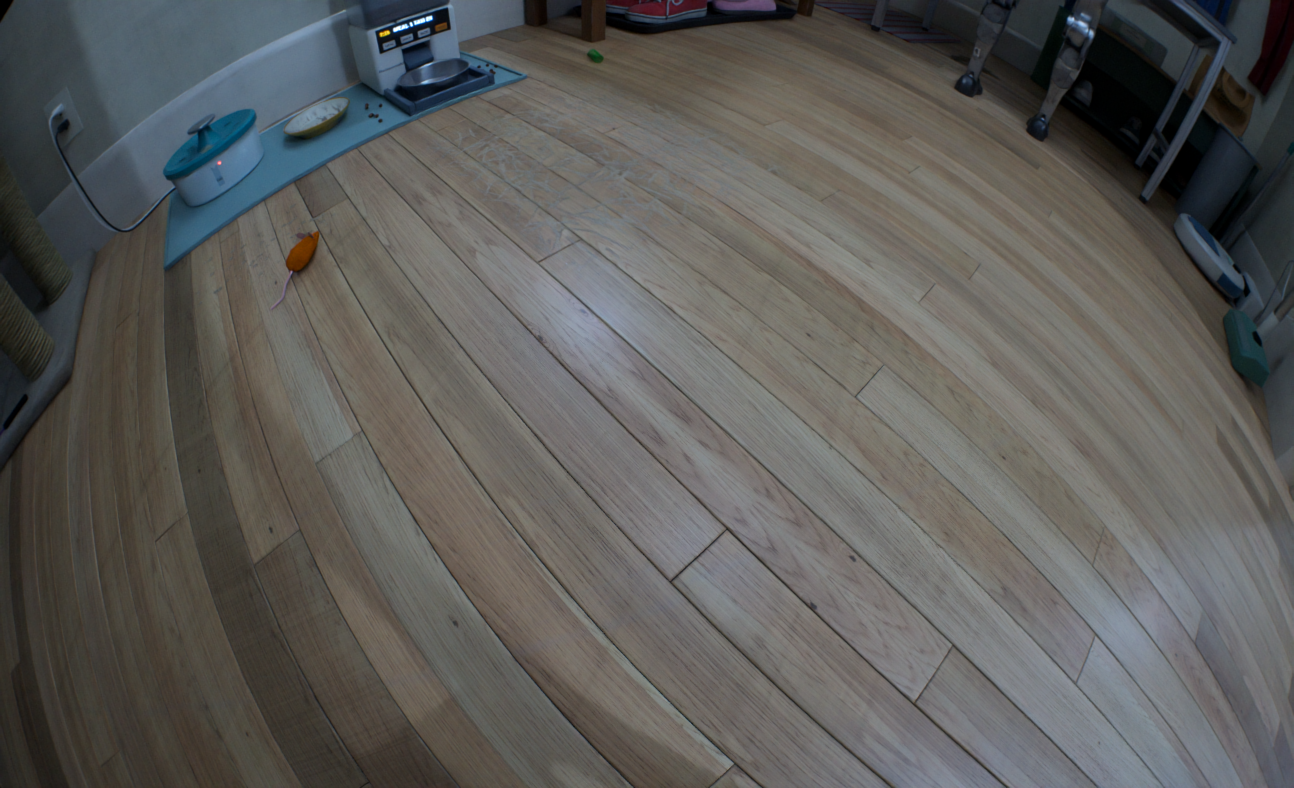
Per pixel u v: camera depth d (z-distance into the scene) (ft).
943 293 1.662
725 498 1.185
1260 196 2.011
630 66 2.641
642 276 1.572
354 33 2.111
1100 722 0.813
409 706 0.861
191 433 1.145
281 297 1.453
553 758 0.839
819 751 0.864
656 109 2.276
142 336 1.345
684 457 1.238
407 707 0.859
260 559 0.985
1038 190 2.387
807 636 1.012
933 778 0.807
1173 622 0.947
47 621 0.633
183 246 1.639
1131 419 1.420
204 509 1.024
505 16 3.089
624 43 2.932
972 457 1.283
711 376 1.376
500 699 0.898
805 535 1.142
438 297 1.483
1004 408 1.391
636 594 1.049
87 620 0.719
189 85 1.684
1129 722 0.789
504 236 1.653
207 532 0.991
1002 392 1.426
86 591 0.769
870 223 1.854
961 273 1.748
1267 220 2.025
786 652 0.992
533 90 2.386
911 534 1.151
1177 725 0.727
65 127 0.970
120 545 0.894
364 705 0.844
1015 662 0.952
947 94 3.164
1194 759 0.618
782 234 1.748
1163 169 2.547
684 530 1.136
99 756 0.481
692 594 1.058
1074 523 1.170
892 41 4.016
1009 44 4.946
